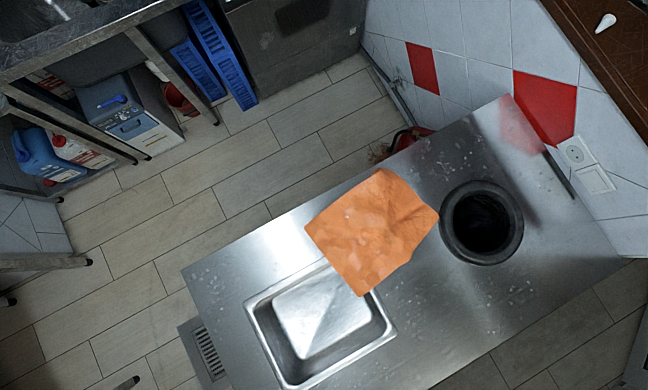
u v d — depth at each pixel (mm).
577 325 1670
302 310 1009
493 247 934
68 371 1617
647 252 830
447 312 872
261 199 1777
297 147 1831
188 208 1766
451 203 902
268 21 1318
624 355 1646
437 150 952
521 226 891
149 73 1801
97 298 1679
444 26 1135
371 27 1675
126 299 1679
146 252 1723
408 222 895
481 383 1618
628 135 729
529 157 951
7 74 968
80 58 1123
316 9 1415
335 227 897
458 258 898
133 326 1656
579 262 897
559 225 915
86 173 1682
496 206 956
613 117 741
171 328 1656
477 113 974
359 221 881
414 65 1463
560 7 712
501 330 864
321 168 1810
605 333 1664
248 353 850
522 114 975
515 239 886
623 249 894
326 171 1807
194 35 1708
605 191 844
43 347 1636
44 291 1684
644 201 771
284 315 1006
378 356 851
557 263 897
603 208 889
